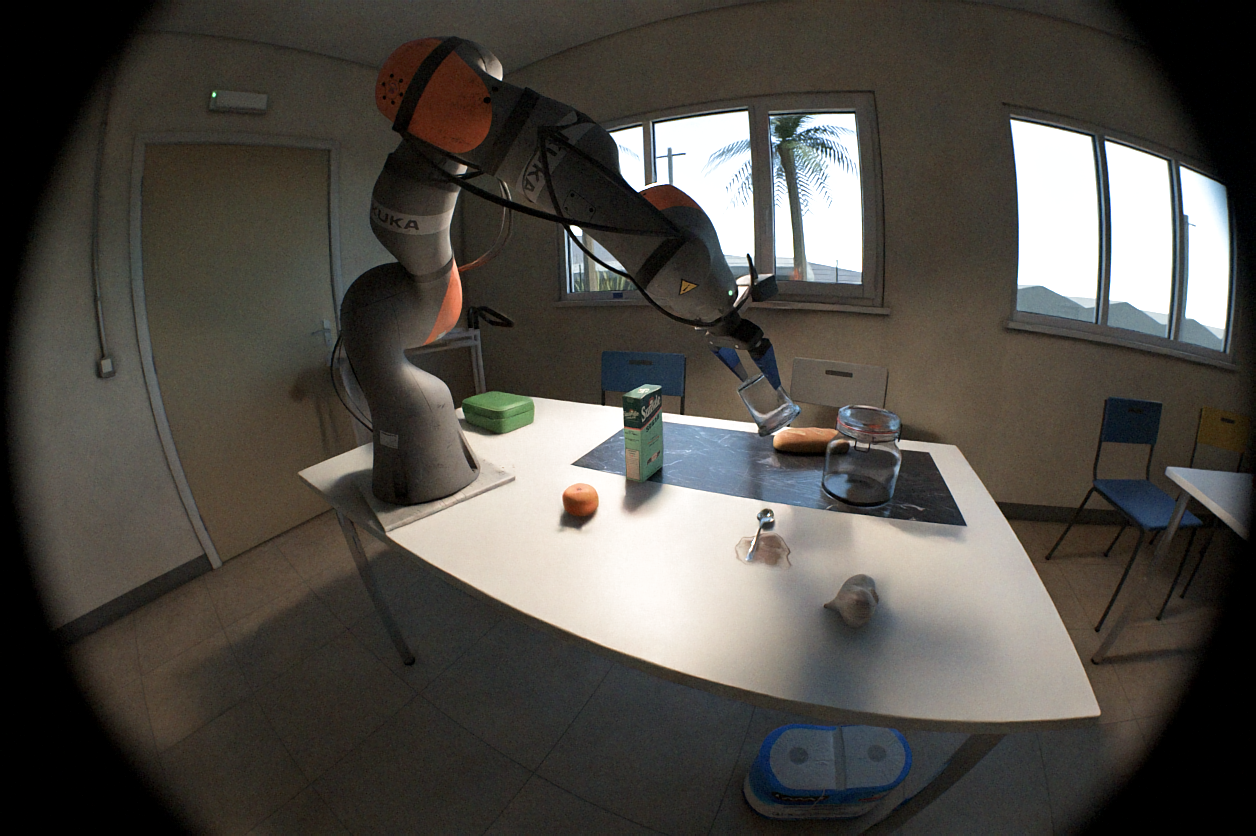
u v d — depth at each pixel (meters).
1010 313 1.328
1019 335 1.312
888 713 0.260
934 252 1.422
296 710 0.717
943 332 1.496
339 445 1.932
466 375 2.812
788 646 0.369
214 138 0.971
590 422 1.121
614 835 0.554
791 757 0.577
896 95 1.267
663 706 0.921
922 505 0.599
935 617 0.360
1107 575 0.892
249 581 1.197
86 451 0.651
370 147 1.788
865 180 1.475
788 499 0.675
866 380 1.424
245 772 0.452
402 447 0.656
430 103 0.334
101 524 0.686
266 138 1.215
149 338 0.925
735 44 1.499
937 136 1.247
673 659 0.369
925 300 1.501
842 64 1.323
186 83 0.727
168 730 0.418
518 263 2.436
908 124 1.292
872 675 0.308
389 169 0.446
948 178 1.288
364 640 1.063
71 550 0.518
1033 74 0.879
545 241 2.304
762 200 1.717
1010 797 0.381
